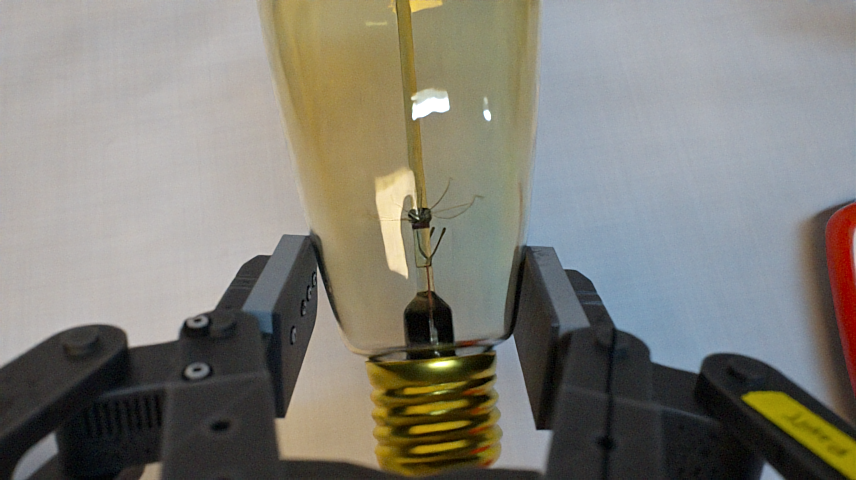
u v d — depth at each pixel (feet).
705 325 0.672
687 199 0.716
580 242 0.703
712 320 0.674
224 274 0.698
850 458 0.255
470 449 0.390
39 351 0.299
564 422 0.242
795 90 0.755
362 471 0.245
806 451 0.259
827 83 0.757
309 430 0.646
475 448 0.392
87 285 0.697
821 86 0.756
